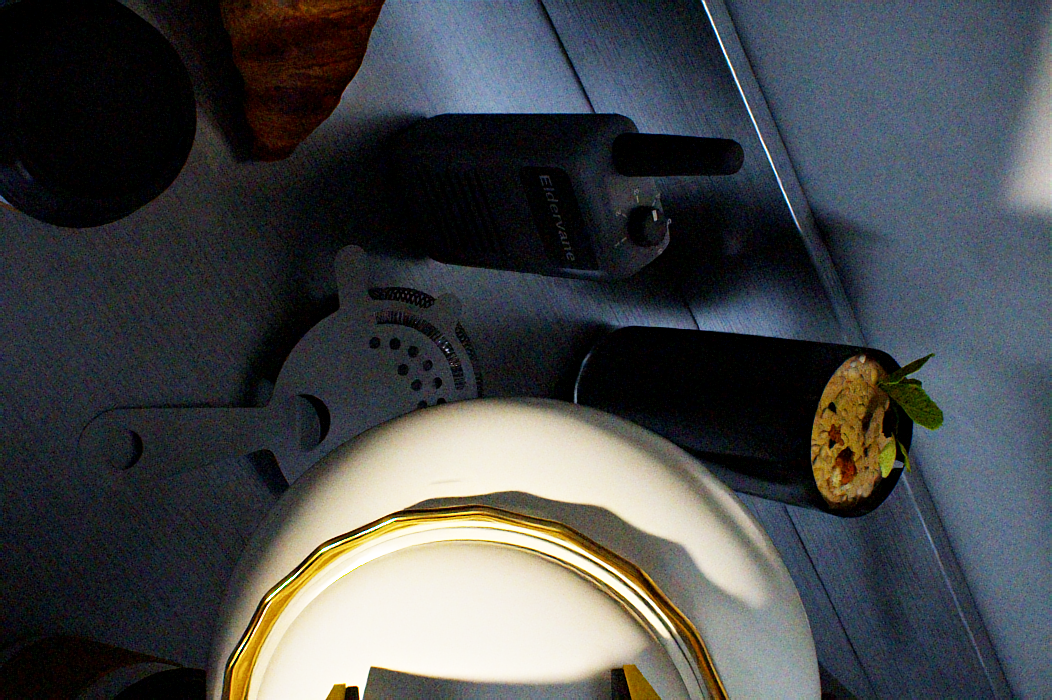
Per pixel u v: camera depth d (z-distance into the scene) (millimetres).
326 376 611
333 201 623
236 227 595
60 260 549
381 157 636
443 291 666
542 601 255
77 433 560
